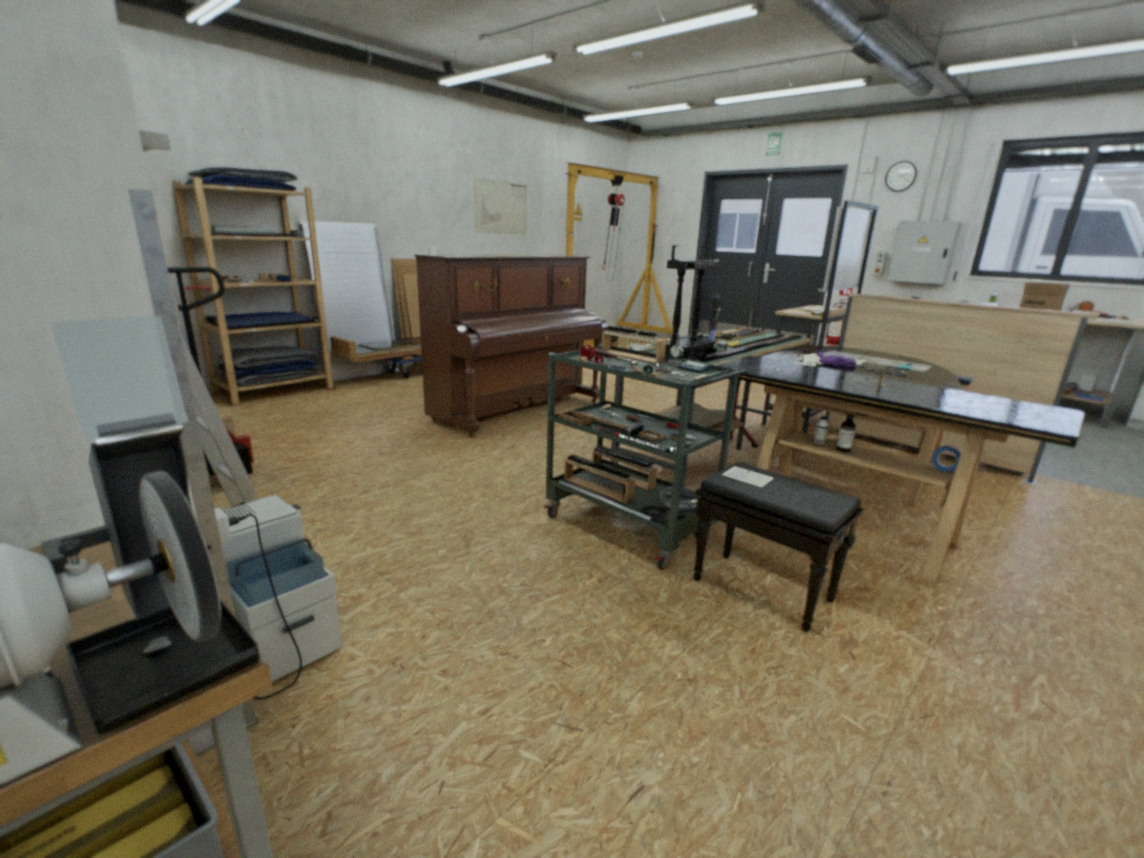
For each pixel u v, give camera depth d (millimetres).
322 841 1420
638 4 4200
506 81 6472
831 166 6584
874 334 4200
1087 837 1495
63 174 1139
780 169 6969
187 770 1108
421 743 1700
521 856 1402
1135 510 3418
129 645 906
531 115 6918
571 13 4363
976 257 5963
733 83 6222
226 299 5022
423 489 3362
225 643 918
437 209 6310
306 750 1664
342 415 4629
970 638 2243
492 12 4452
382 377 5850
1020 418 2325
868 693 1950
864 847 1451
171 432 828
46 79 1089
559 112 6983
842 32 4004
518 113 6773
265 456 3758
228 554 1886
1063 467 4061
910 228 6066
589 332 4808
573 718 1807
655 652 2107
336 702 1836
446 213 6405
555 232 7691
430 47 5361
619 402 3558
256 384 4882
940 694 1957
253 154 4894
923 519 3211
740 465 2566
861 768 1670
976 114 5620
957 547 2923
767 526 2238
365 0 4305
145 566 785
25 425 1192
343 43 5192
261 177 4530
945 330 3897
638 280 8733
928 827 1507
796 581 2580
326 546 2728
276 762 1624
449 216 6443
